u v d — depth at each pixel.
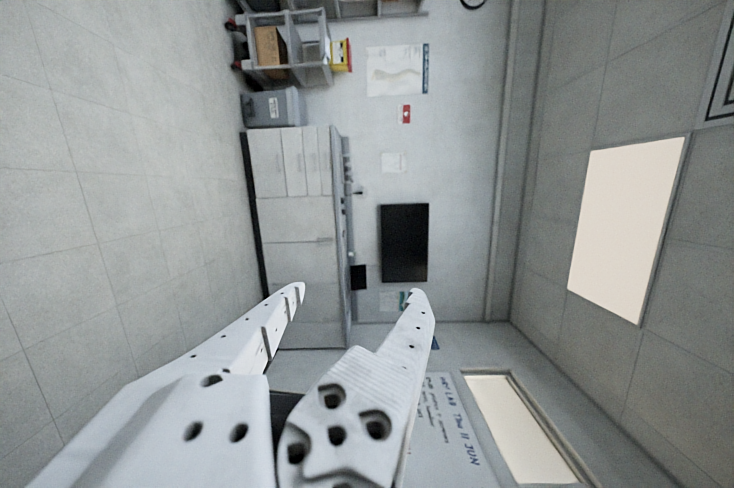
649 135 1.466
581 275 1.961
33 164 0.840
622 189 1.622
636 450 1.558
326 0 2.318
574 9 1.959
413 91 2.476
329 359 2.501
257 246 2.439
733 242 1.140
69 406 0.917
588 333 1.927
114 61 1.122
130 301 1.160
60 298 0.900
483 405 2.023
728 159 1.148
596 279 1.831
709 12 1.195
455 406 1.900
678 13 1.313
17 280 0.793
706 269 1.235
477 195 2.703
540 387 2.059
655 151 1.428
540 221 2.430
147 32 1.297
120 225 1.125
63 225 0.916
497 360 2.390
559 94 2.139
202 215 1.677
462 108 2.502
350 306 3.011
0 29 0.773
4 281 0.765
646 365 1.522
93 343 1.002
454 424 1.759
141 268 1.221
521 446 1.699
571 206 2.050
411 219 2.712
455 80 2.444
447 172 2.655
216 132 1.862
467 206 2.735
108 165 1.081
